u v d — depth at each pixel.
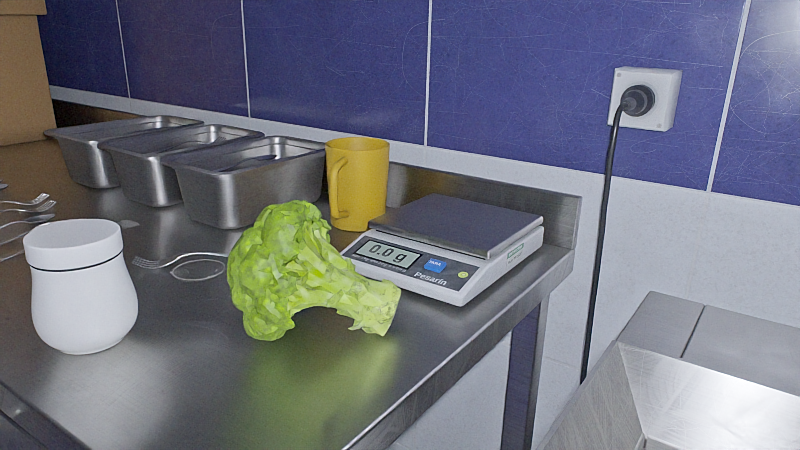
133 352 0.585
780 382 0.565
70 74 1.651
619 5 0.792
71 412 0.497
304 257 0.576
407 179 0.996
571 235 0.854
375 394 0.528
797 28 0.689
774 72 0.714
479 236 0.751
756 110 0.735
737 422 0.461
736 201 0.776
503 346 1.055
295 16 1.123
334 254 0.612
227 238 0.880
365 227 0.910
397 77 1.028
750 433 0.456
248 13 1.191
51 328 0.550
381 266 0.730
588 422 0.437
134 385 0.534
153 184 0.979
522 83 0.900
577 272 0.934
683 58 0.766
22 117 1.448
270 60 1.192
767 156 0.742
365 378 0.550
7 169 1.228
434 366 0.571
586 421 0.435
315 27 1.102
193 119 1.252
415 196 0.997
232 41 1.240
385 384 0.542
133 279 0.742
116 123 1.218
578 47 0.838
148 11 1.374
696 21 0.746
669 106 0.747
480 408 1.125
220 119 1.332
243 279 0.546
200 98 1.352
